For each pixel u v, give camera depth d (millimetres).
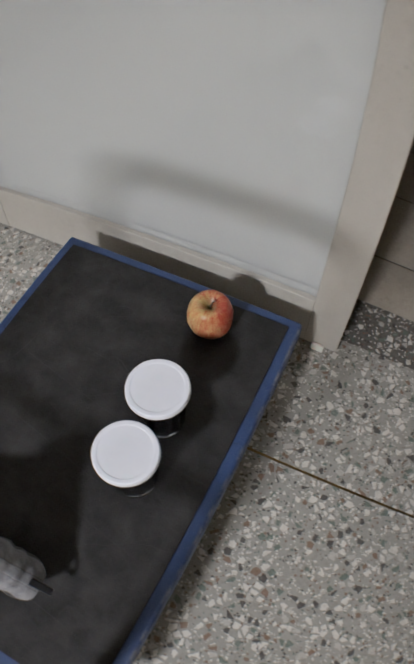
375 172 645
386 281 1130
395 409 959
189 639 738
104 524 684
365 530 833
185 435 757
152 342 845
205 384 803
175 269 1049
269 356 830
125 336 851
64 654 580
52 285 911
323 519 847
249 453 916
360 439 927
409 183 1324
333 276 849
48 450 743
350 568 797
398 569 791
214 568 805
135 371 693
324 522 844
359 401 969
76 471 726
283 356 833
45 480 717
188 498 706
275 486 882
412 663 692
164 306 884
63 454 740
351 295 864
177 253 1003
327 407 964
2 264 1164
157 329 858
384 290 1116
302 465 902
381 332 1055
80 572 646
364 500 863
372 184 664
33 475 721
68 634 597
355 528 836
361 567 797
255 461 908
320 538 829
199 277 1033
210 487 717
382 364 1013
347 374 1002
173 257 1019
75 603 621
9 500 699
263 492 877
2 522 680
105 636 597
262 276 956
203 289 907
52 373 814
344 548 817
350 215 728
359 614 752
